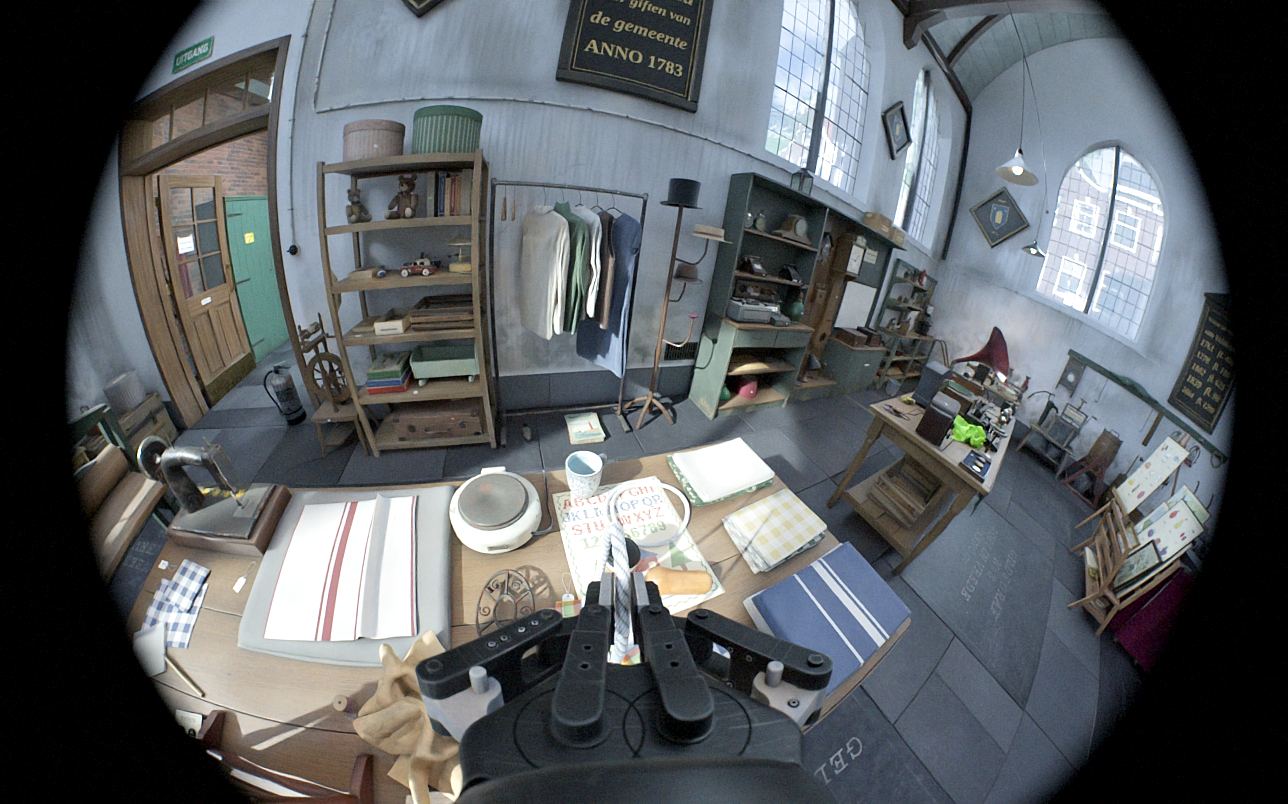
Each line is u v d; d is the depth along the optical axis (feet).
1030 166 6.410
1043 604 2.438
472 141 3.586
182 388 2.694
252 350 6.019
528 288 5.610
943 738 1.329
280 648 0.588
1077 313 6.008
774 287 8.452
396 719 0.544
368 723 0.461
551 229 4.782
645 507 2.333
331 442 4.486
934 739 1.376
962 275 11.563
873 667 1.176
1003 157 7.563
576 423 7.011
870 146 7.682
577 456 2.336
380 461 4.822
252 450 3.604
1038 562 3.403
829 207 6.934
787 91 6.245
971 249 10.774
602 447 6.602
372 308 4.820
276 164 2.525
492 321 5.358
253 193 5.445
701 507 2.400
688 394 9.143
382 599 1.155
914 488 5.077
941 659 2.409
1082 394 5.985
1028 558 3.607
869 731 1.808
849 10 5.025
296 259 3.579
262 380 5.656
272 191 2.700
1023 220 7.630
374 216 4.083
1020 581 3.157
